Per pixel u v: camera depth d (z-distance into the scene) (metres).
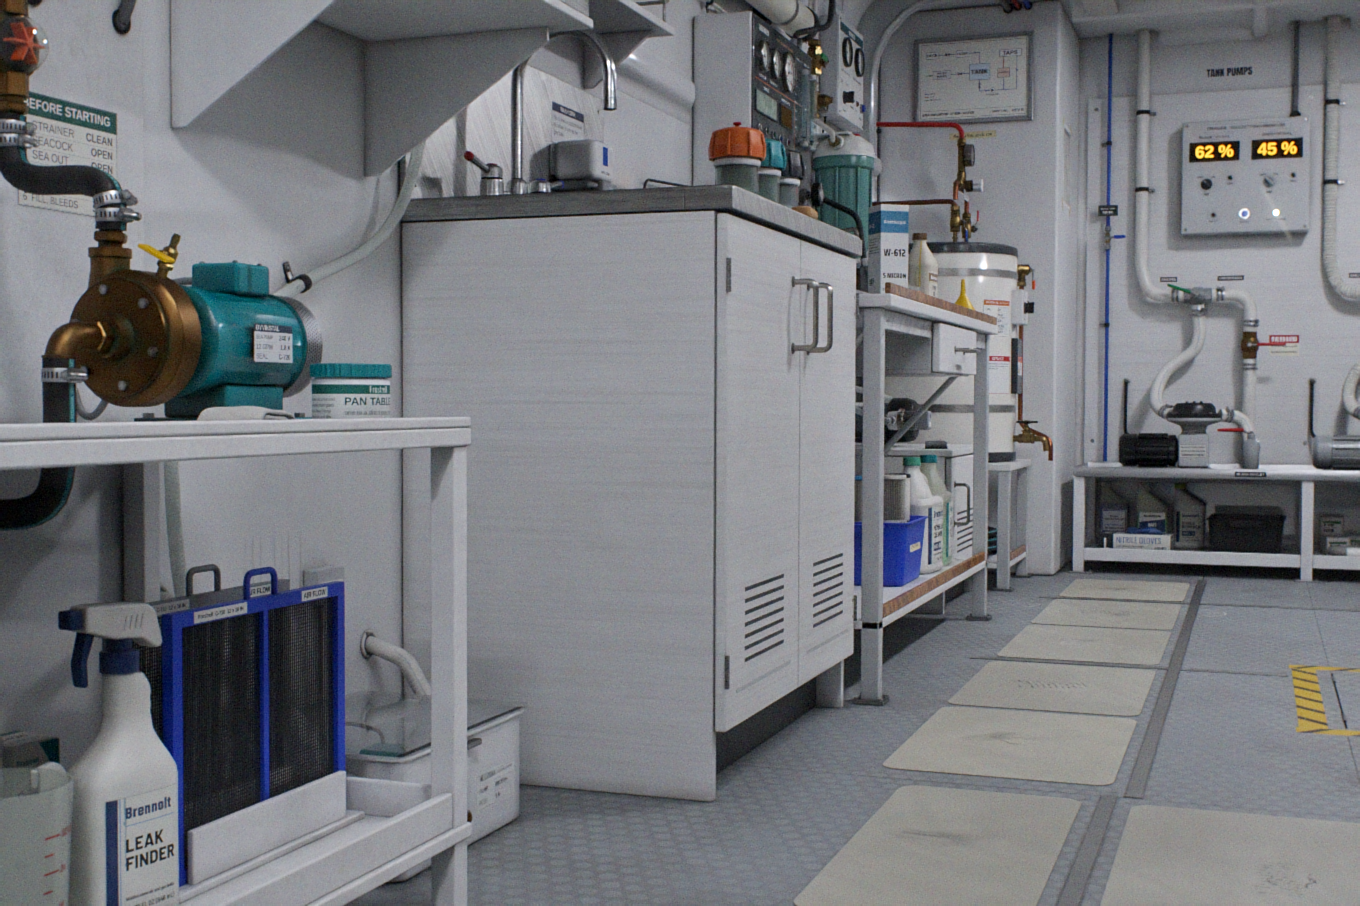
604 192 2.373
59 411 1.470
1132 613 4.469
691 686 2.354
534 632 2.439
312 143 2.264
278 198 2.188
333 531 2.331
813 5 4.541
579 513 2.407
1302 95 5.677
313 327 1.781
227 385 1.664
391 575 2.489
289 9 1.905
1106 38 5.919
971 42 5.469
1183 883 1.954
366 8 2.183
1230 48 5.773
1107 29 5.806
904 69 5.558
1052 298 5.410
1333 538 5.496
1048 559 5.443
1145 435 5.654
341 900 1.527
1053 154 5.394
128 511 1.886
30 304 1.731
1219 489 5.835
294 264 2.227
